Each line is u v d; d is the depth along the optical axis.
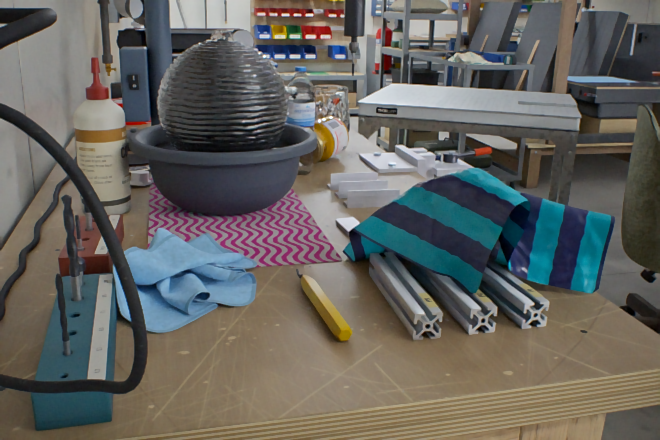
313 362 0.526
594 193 4.420
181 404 0.466
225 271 0.655
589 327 0.593
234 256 0.702
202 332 0.570
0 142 0.813
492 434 0.564
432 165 1.181
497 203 0.589
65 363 0.462
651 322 2.295
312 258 0.740
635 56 5.856
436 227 0.633
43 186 1.004
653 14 8.156
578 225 0.653
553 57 4.266
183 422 0.446
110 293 0.575
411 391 0.489
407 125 2.718
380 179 1.087
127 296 0.337
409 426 0.484
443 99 2.882
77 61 1.582
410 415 0.479
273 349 0.545
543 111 2.615
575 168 5.114
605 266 3.150
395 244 0.663
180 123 0.826
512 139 4.530
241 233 0.814
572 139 2.542
